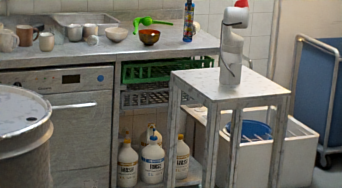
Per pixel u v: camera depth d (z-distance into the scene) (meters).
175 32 3.879
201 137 4.261
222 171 4.048
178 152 3.840
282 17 4.507
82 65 3.419
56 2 3.890
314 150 4.117
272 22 4.476
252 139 4.131
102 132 3.534
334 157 4.627
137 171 3.799
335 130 4.347
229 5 4.320
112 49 3.483
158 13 4.121
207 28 4.311
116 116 3.584
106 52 3.426
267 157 3.996
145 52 3.489
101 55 3.403
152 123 4.012
